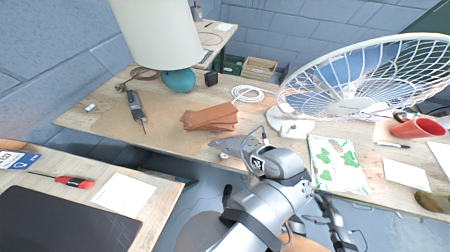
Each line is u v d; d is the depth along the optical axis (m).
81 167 0.428
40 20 0.398
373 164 0.501
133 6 0.281
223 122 0.465
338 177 0.456
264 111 0.606
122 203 0.381
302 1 1.316
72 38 0.477
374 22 1.334
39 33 0.406
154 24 0.312
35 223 0.346
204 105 0.597
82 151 0.666
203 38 0.928
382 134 0.580
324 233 1.064
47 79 0.458
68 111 0.537
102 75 0.618
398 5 1.193
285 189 0.171
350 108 0.307
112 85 0.631
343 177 0.457
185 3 0.325
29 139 0.473
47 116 0.494
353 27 1.411
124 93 0.609
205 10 1.233
